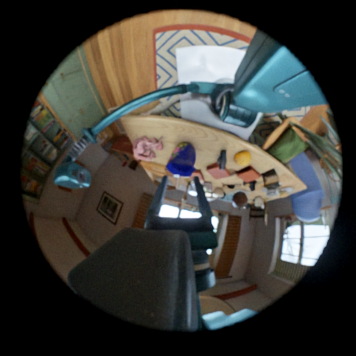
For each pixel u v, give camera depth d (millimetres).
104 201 1071
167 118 231
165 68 370
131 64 293
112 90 538
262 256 494
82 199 947
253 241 870
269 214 842
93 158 1175
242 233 990
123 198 1181
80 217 757
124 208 1099
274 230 590
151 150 383
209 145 274
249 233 972
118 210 1052
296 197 313
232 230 949
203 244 53
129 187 1296
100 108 708
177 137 284
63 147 402
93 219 848
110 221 914
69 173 65
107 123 134
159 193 127
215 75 141
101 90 491
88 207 928
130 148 1186
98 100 592
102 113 795
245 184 386
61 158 439
